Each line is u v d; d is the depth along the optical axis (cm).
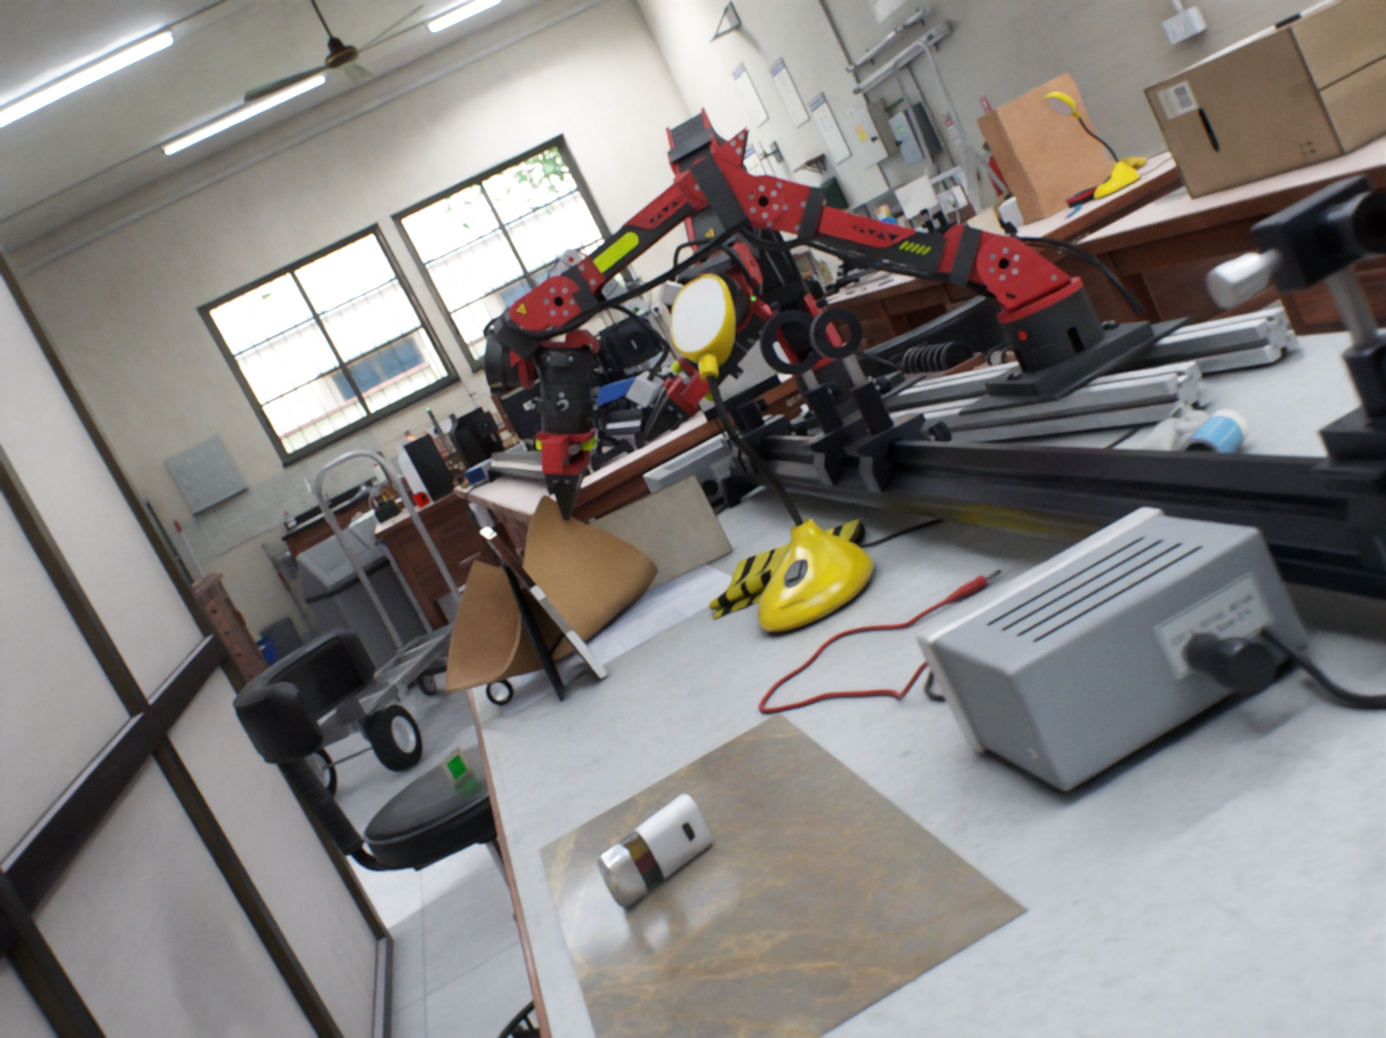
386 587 705.6
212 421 1056.9
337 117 1059.8
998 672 70.2
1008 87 638.3
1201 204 272.6
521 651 147.2
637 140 1106.9
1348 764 61.4
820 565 126.0
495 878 378.3
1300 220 62.4
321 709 246.4
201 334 1051.9
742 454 188.4
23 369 313.0
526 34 1083.4
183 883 237.6
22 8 612.7
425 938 360.9
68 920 182.7
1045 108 414.1
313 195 1061.9
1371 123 242.5
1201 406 128.9
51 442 304.6
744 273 164.9
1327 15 239.8
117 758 229.5
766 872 79.6
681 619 149.4
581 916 86.5
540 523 158.6
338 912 338.4
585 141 1099.0
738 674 119.8
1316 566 72.0
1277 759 64.9
